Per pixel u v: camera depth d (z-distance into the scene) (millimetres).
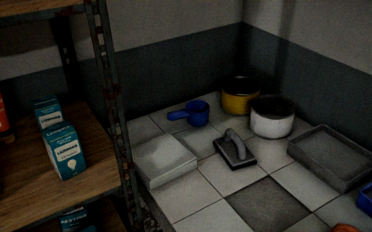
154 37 1062
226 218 781
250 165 929
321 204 807
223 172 909
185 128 1084
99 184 720
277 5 1045
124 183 738
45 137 683
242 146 901
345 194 830
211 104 1201
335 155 906
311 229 748
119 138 671
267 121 987
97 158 792
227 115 1138
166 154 924
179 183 880
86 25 931
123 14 972
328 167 868
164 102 1208
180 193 850
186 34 1121
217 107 1183
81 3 512
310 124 1082
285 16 1031
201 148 997
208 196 839
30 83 924
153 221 1310
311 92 1034
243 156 910
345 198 820
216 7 1133
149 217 1285
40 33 878
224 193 846
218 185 869
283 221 778
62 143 688
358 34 839
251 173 902
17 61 881
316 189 847
